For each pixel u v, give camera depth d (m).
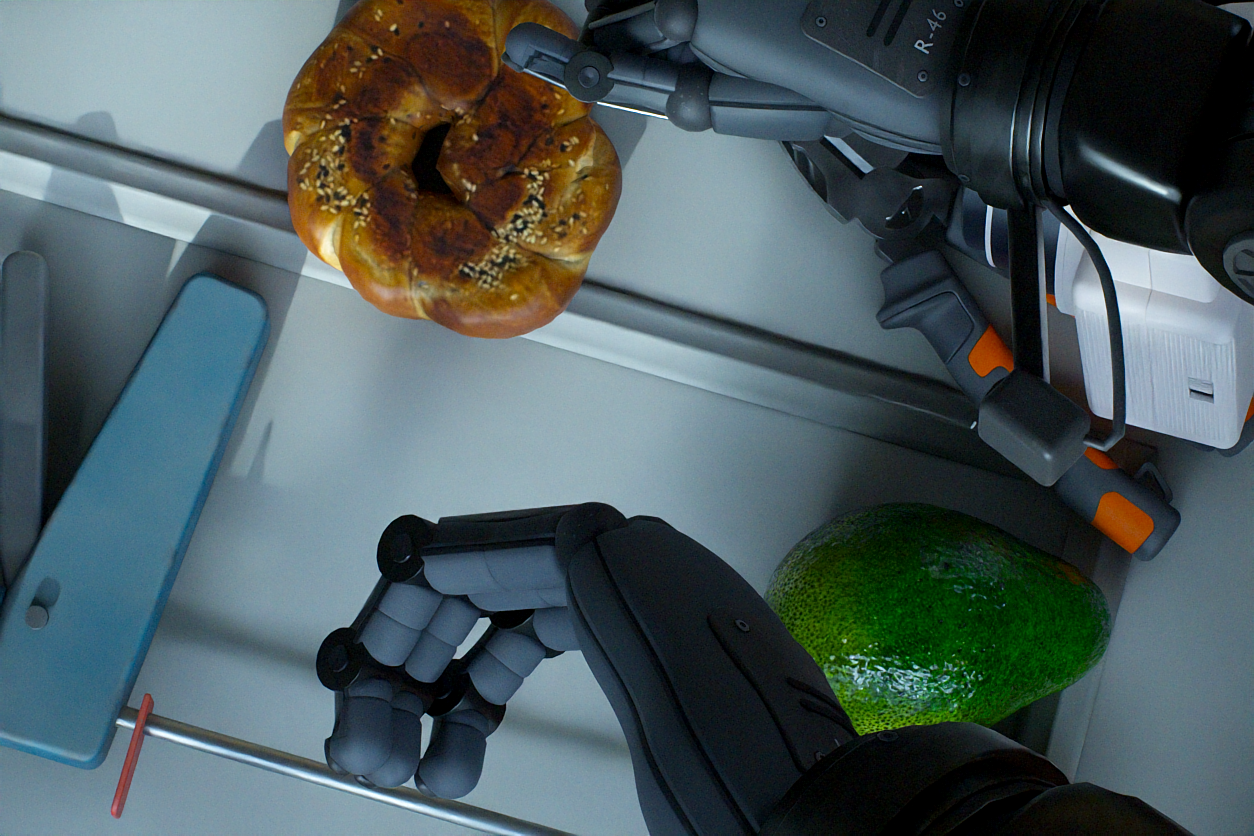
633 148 1.029
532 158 0.988
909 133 0.853
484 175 0.987
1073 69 0.823
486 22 0.994
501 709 0.603
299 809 1.001
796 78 0.850
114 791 0.998
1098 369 0.961
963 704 0.954
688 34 0.855
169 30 1.025
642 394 1.021
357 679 0.573
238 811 1.000
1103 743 1.017
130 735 1.001
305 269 1.017
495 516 0.569
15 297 0.990
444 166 0.990
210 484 0.995
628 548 0.542
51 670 0.962
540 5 0.996
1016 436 0.824
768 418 1.022
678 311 1.023
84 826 0.997
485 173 0.987
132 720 0.969
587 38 0.884
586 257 0.995
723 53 0.852
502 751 1.006
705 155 1.030
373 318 1.019
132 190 1.015
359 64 0.995
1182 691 1.020
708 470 1.020
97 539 0.972
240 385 0.988
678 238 1.027
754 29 0.847
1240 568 1.026
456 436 1.016
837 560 0.955
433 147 1.026
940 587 0.948
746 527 1.018
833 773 0.491
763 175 1.031
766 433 1.022
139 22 1.025
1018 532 1.023
